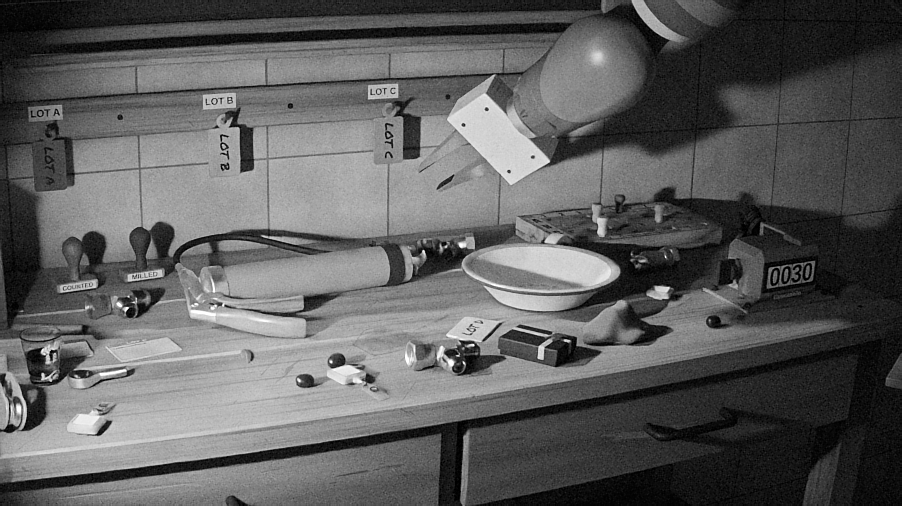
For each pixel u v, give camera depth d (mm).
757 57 2070
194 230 1810
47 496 1191
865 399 1573
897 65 2197
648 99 2014
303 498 1288
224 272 1545
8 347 1432
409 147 1890
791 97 2119
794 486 2393
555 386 1339
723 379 1445
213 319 1483
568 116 1496
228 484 1254
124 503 1221
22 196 1711
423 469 1329
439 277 1702
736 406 1465
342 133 1848
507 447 1359
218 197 1809
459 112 1603
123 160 1747
